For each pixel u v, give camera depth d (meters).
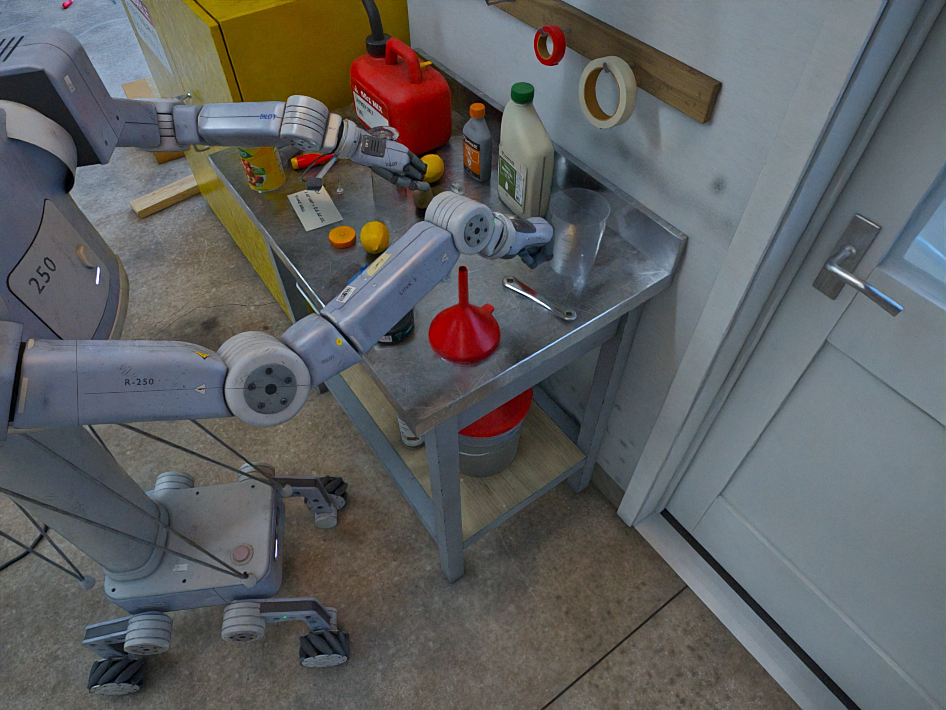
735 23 0.801
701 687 1.472
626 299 1.065
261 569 1.319
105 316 0.817
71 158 0.788
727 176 0.924
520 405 1.424
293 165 1.296
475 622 1.571
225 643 1.544
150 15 1.687
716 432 1.402
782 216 0.870
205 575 1.311
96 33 3.705
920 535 1.081
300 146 1.028
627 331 1.232
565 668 1.502
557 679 1.487
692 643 1.534
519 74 1.218
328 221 1.202
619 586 1.624
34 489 0.991
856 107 0.763
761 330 1.129
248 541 1.358
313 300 1.111
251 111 1.033
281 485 1.417
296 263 1.130
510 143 1.109
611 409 1.484
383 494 1.796
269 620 1.364
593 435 1.533
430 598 1.610
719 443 1.411
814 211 0.919
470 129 1.207
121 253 2.459
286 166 1.314
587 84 0.979
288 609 1.359
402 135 1.275
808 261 1.000
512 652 1.526
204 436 1.924
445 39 1.375
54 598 1.616
